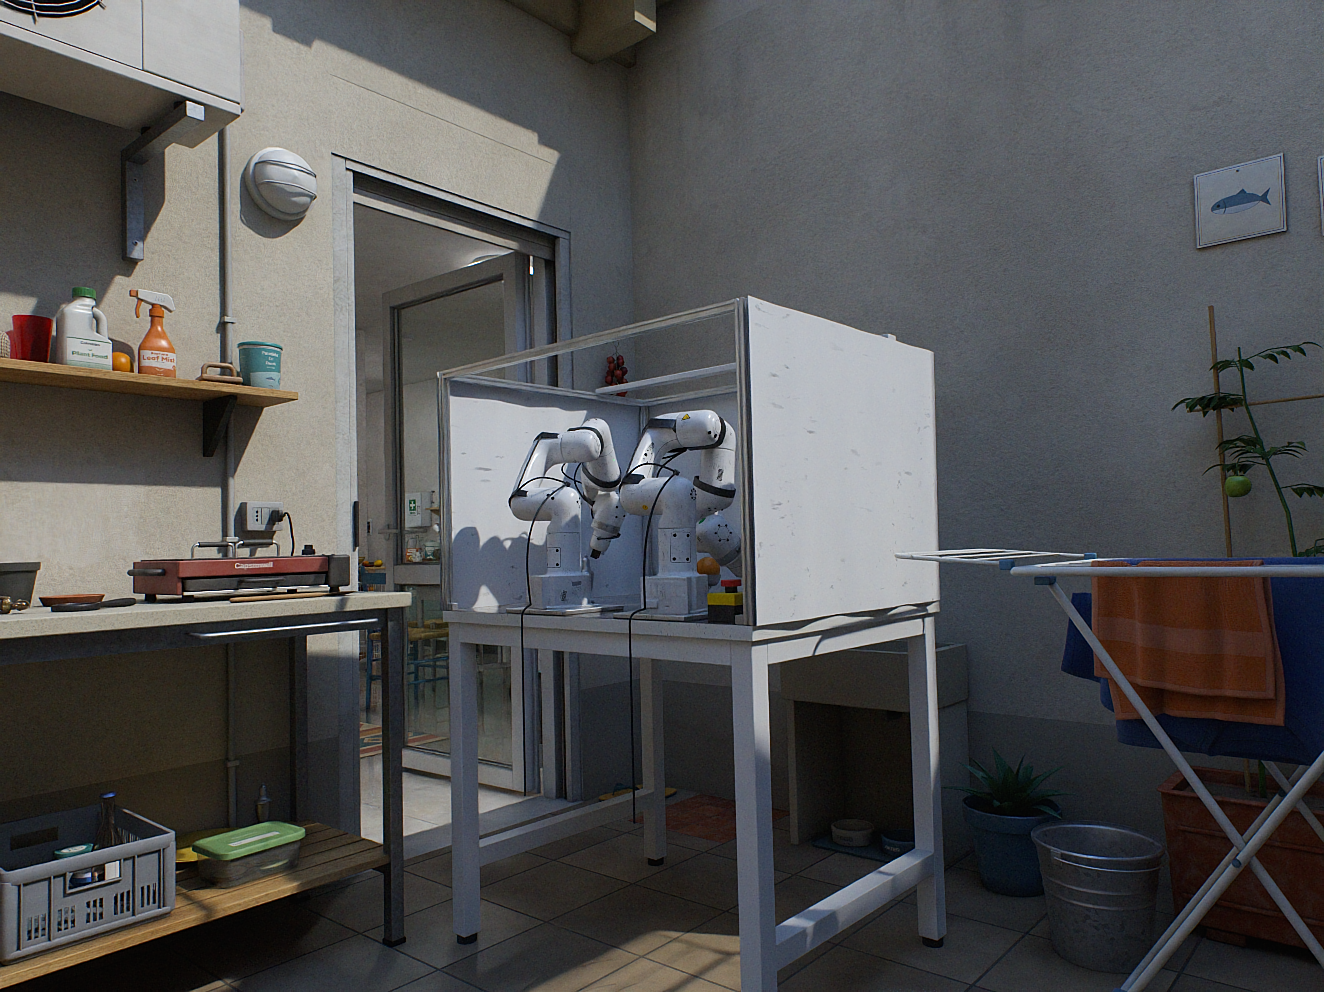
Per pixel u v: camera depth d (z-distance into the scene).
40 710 2.173
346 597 2.168
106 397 2.308
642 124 3.809
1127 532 2.596
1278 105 2.382
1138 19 2.598
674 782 3.652
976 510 2.876
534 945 2.243
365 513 7.609
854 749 3.140
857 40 3.169
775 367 1.748
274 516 2.561
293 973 2.132
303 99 2.748
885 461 2.042
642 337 3.793
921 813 2.196
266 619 2.062
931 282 2.982
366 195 2.953
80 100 2.140
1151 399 2.561
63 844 2.109
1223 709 1.545
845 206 3.190
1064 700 2.700
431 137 3.093
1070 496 2.696
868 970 2.070
